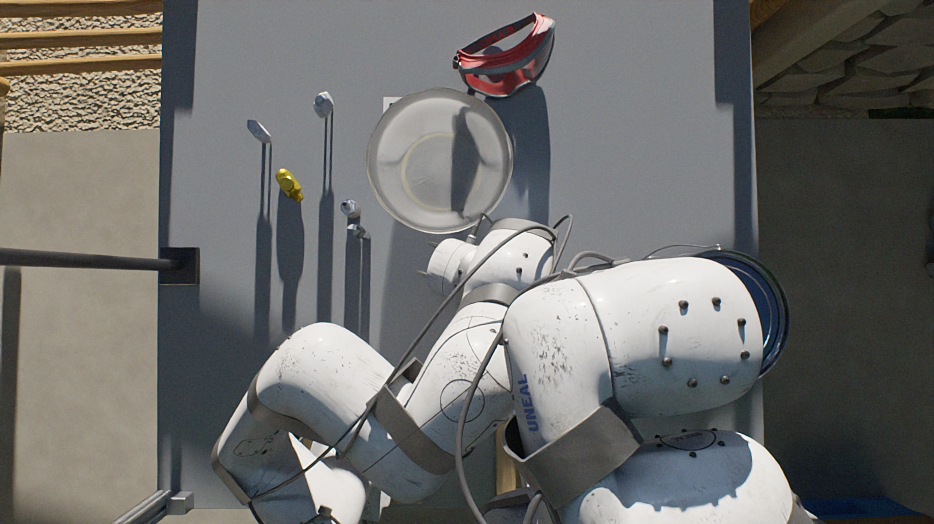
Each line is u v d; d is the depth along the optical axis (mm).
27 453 1584
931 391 1596
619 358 229
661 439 270
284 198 814
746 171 817
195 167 816
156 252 1607
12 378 1592
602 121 820
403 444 378
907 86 1455
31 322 1598
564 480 226
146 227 1610
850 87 1424
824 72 1360
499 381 364
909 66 1266
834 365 1598
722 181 817
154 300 1602
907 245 1613
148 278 1604
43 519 1576
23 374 1592
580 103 821
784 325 617
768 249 1611
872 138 1625
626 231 813
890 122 1627
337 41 823
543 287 261
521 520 511
